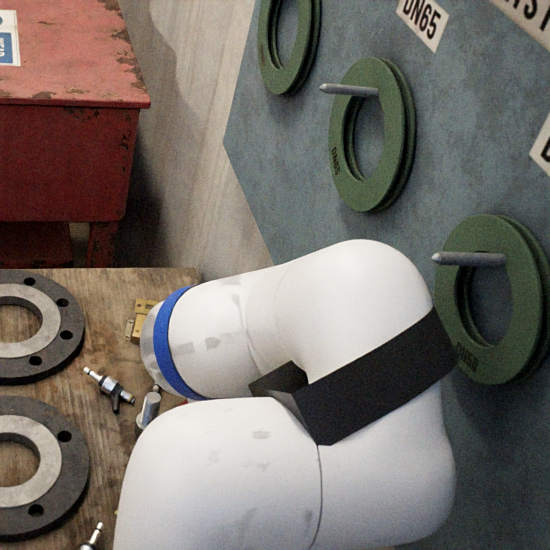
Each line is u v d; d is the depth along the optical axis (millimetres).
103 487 900
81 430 958
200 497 371
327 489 381
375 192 630
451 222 554
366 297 414
